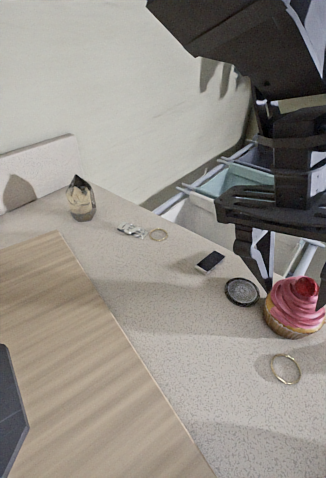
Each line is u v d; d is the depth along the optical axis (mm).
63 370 250
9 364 245
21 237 415
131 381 244
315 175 194
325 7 129
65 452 204
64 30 427
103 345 270
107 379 245
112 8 473
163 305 323
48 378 245
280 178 205
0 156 423
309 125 171
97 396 234
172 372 263
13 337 275
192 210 830
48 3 394
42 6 389
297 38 126
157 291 339
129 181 716
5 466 190
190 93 758
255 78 169
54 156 488
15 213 464
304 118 177
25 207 478
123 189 711
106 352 264
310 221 191
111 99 555
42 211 470
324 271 204
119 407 228
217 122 958
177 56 653
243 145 1254
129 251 395
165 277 357
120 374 248
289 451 217
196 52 157
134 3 502
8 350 263
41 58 418
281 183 206
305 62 139
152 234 426
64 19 420
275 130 189
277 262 731
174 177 889
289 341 290
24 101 426
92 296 316
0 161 418
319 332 298
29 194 482
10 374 238
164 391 250
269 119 203
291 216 202
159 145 750
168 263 377
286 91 168
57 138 486
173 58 645
